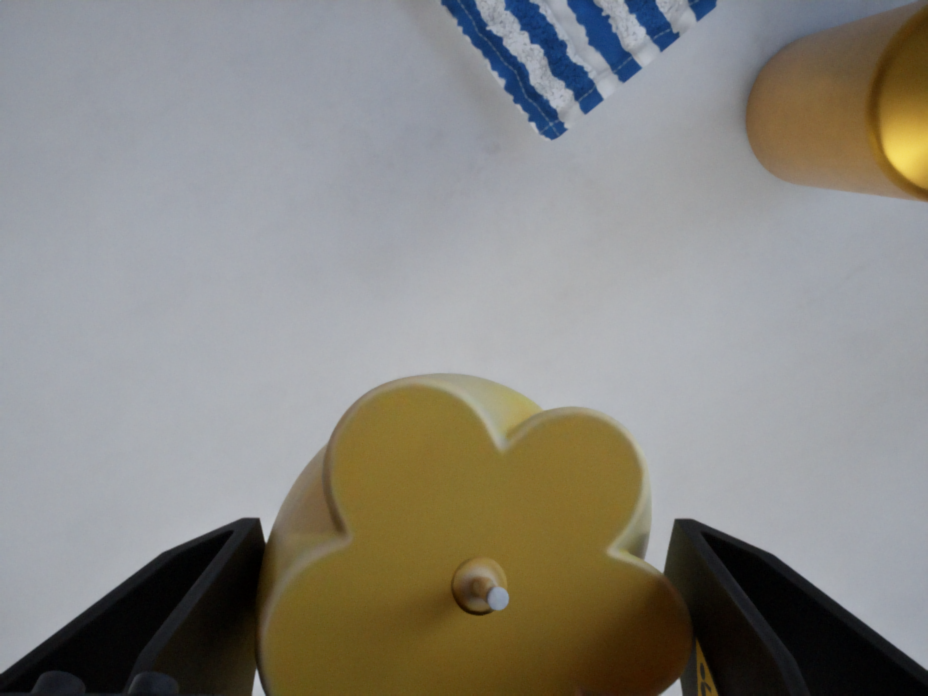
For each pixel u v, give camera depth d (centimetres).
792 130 28.1
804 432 37.2
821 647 9.9
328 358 36.3
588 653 10.3
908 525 38.6
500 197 34.0
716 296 35.2
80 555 39.7
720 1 31.1
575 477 10.9
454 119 33.0
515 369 36.4
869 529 38.7
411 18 31.8
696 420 37.1
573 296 35.3
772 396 36.7
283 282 35.3
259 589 10.6
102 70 32.6
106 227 34.6
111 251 34.9
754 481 38.0
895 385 36.4
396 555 10.4
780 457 37.6
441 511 10.6
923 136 22.5
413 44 32.1
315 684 9.9
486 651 10.2
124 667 10.3
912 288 35.0
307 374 36.6
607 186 33.8
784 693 7.6
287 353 36.3
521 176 33.7
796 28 31.8
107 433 37.6
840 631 9.5
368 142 33.4
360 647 10.1
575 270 34.9
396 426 10.8
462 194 34.0
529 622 10.4
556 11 31.3
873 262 34.7
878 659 9.1
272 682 9.9
